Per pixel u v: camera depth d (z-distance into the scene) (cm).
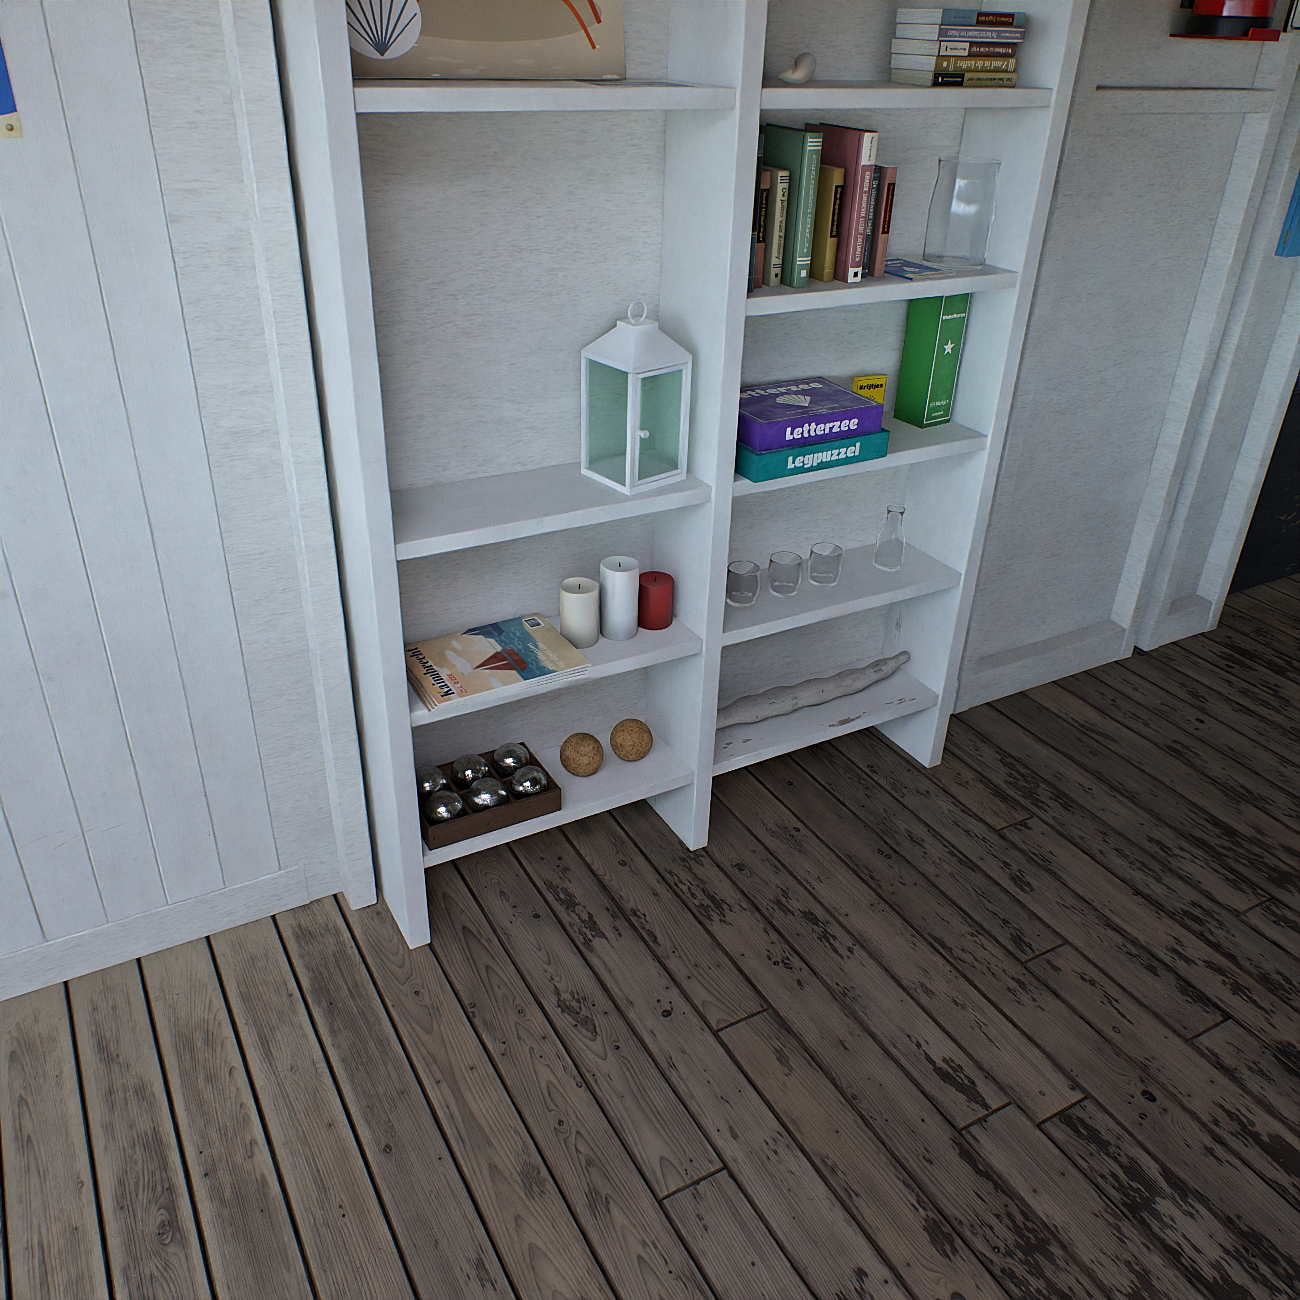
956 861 230.8
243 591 179.7
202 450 166.7
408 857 194.1
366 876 209.9
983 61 183.7
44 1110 172.6
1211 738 274.0
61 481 159.0
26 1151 166.4
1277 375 286.4
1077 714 281.6
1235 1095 182.4
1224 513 307.9
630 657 199.6
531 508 180.2
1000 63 185.5
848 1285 153.0
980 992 200.5
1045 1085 182.9
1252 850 237.0
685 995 197.8
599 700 227.6
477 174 168.4
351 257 144.5
